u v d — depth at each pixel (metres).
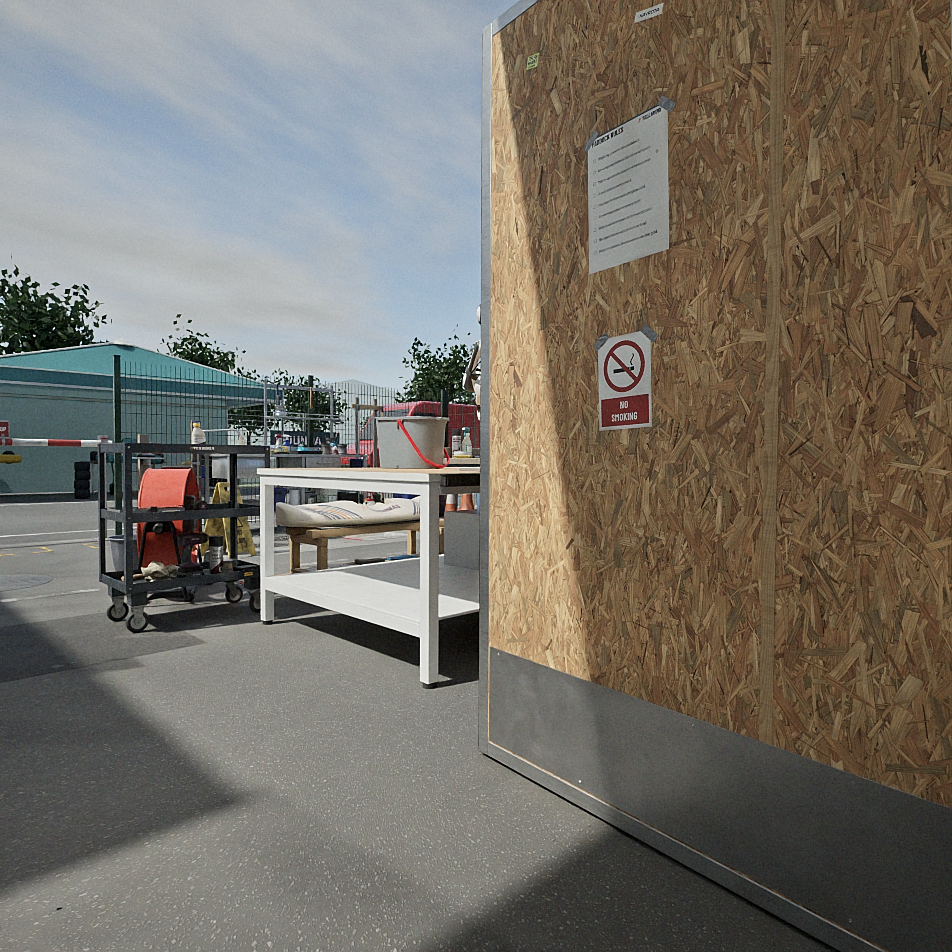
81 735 1.927
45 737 1.912
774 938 1.122
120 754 1.805
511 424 1.688
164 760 1.770
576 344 1.509
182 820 1.478
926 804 0.976
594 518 1.474
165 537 3.595
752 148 1.174
